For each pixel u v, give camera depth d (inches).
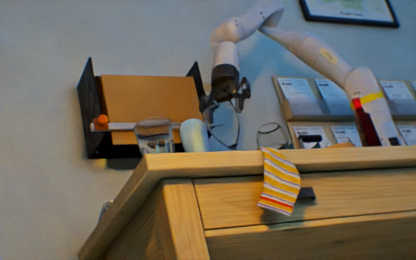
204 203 49.33
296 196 49.81
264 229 50.36
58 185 71.07
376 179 57.76
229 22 68.05
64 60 79.43
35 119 73.89
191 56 88.07
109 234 58.80
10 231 66.46
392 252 71.47
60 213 69.58
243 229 49.59
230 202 50.32
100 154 74.74
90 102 72.62
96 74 80.32
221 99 62.49
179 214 47.81
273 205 49.18
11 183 69.02
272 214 51.36
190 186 49.38
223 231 48.79
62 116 75.49
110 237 59.70
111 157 75.12
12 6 80.25
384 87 100.03
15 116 73.06
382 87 100.28
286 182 50.51
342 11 105.07
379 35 106.91
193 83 77.25
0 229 66.15
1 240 65.65
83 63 80.35
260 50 93.99
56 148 73.16
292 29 99.01
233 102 87.07
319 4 103.58
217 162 49.55
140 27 86.95
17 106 73.77
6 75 75.16
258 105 88.61
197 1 93.71
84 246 63.91
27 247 66.36
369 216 55.31
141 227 53.66
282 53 95.53
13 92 74.45
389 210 56.57
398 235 63.60
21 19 79.84
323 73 74.35
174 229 47.04
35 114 74.20
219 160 49.72
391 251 70.76
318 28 101.57
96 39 82.98
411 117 97.85
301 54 74.88
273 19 78.43
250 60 92.19
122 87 72.81
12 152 70.79
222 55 65.15
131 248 56.15
